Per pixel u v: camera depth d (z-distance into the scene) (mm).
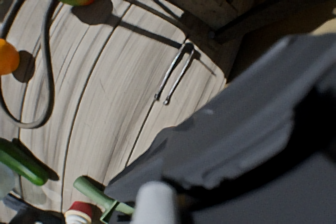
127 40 183
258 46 202
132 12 171
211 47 218
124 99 206
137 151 234
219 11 150
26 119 154
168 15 176
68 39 152
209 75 239
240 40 241
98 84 188
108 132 210
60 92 169
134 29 181
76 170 206
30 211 167
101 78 187
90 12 150
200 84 238
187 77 228
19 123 143
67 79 169
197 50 220
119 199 54
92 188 198
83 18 149
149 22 184
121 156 227
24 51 126
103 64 182
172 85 224
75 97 180
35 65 141
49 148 181
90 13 151
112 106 203
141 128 246
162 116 232
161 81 217
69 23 144
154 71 209
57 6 125
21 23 108
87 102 189
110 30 171
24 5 99
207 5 148
